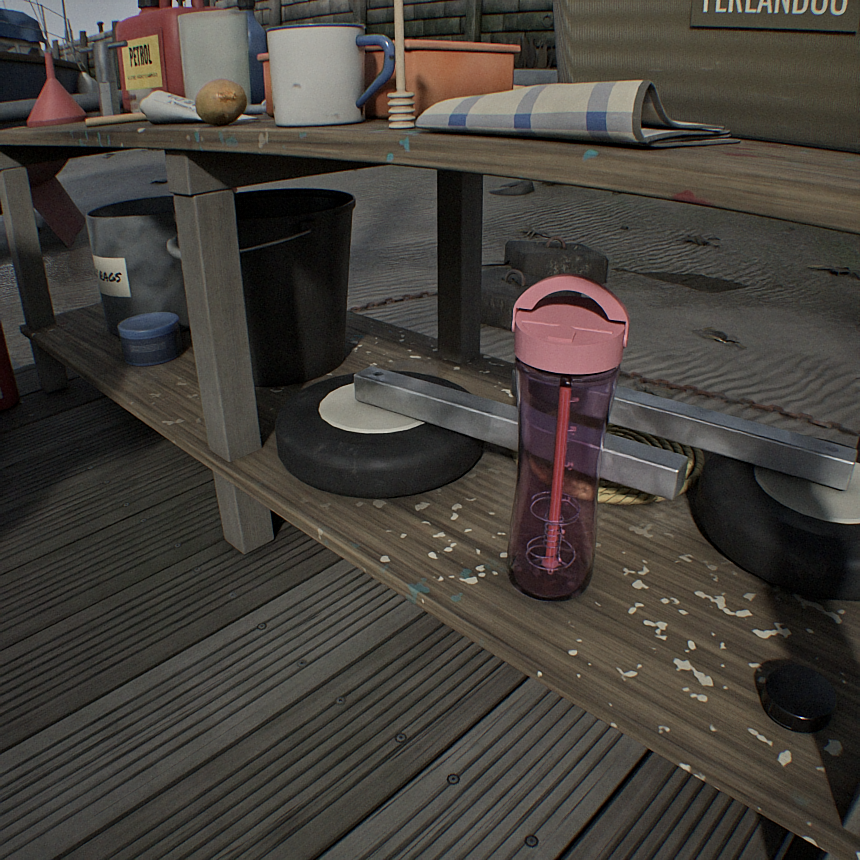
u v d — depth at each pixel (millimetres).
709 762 461
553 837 555
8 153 1175
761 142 484
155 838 549
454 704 691
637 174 356
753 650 556
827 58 427
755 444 683
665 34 493
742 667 539
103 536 945
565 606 615
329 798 593
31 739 634
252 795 594
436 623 798
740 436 690
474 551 688
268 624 796
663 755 485
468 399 758
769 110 468
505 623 597
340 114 553
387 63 536
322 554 913
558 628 590
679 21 481
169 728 658
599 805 585
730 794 451
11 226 1225
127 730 652
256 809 581
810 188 297
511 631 588
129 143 741
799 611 594
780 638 566
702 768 462
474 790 600
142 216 1147
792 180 301
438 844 553
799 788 435
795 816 418
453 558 679
